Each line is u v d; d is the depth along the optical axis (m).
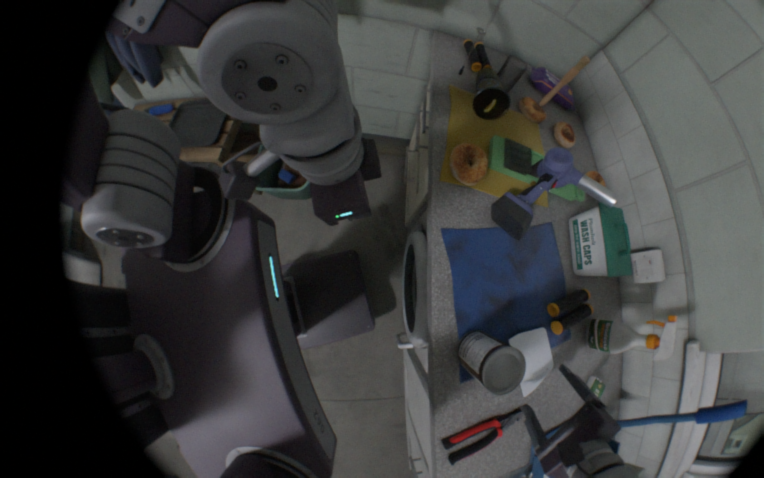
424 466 0.474
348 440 0.810
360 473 0.741
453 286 0.384
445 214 0.422
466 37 0.635
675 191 0.420
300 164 0.130
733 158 0.262
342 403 0.882
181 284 0.148
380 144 1.265
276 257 0.252
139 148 0.072
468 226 0.432
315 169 0.138
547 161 0.450
